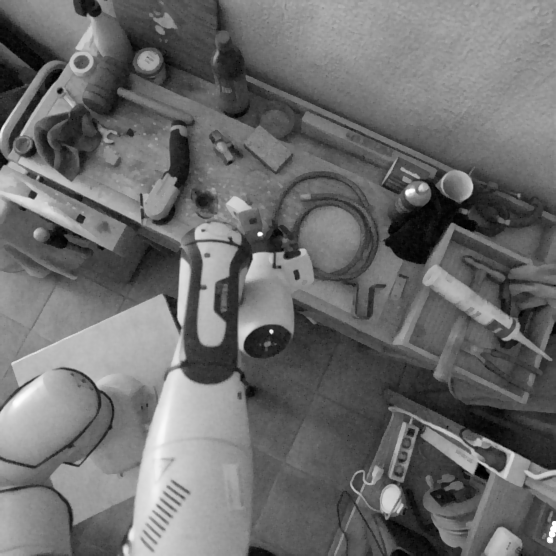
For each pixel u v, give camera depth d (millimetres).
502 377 802
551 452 1316
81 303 1731
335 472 1627
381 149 932
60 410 486
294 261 638
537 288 830
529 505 781
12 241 1077
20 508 390
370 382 1690
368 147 932
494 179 961
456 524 1195
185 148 899
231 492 320
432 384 1574
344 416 1665
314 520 1595
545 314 834
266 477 1621
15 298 1731
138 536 299
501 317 776
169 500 304
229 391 382
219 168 935
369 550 1369
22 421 474
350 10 694
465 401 1379
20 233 1104
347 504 1608
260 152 913
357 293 852
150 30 956
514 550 721
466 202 926
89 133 927
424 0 613
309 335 1721
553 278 815
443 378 757
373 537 1235
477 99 749
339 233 910
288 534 1585
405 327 827
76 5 818
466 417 1670
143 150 941
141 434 773
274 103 994
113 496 816
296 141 999
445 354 781
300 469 1629
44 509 402
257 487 1613
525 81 665
